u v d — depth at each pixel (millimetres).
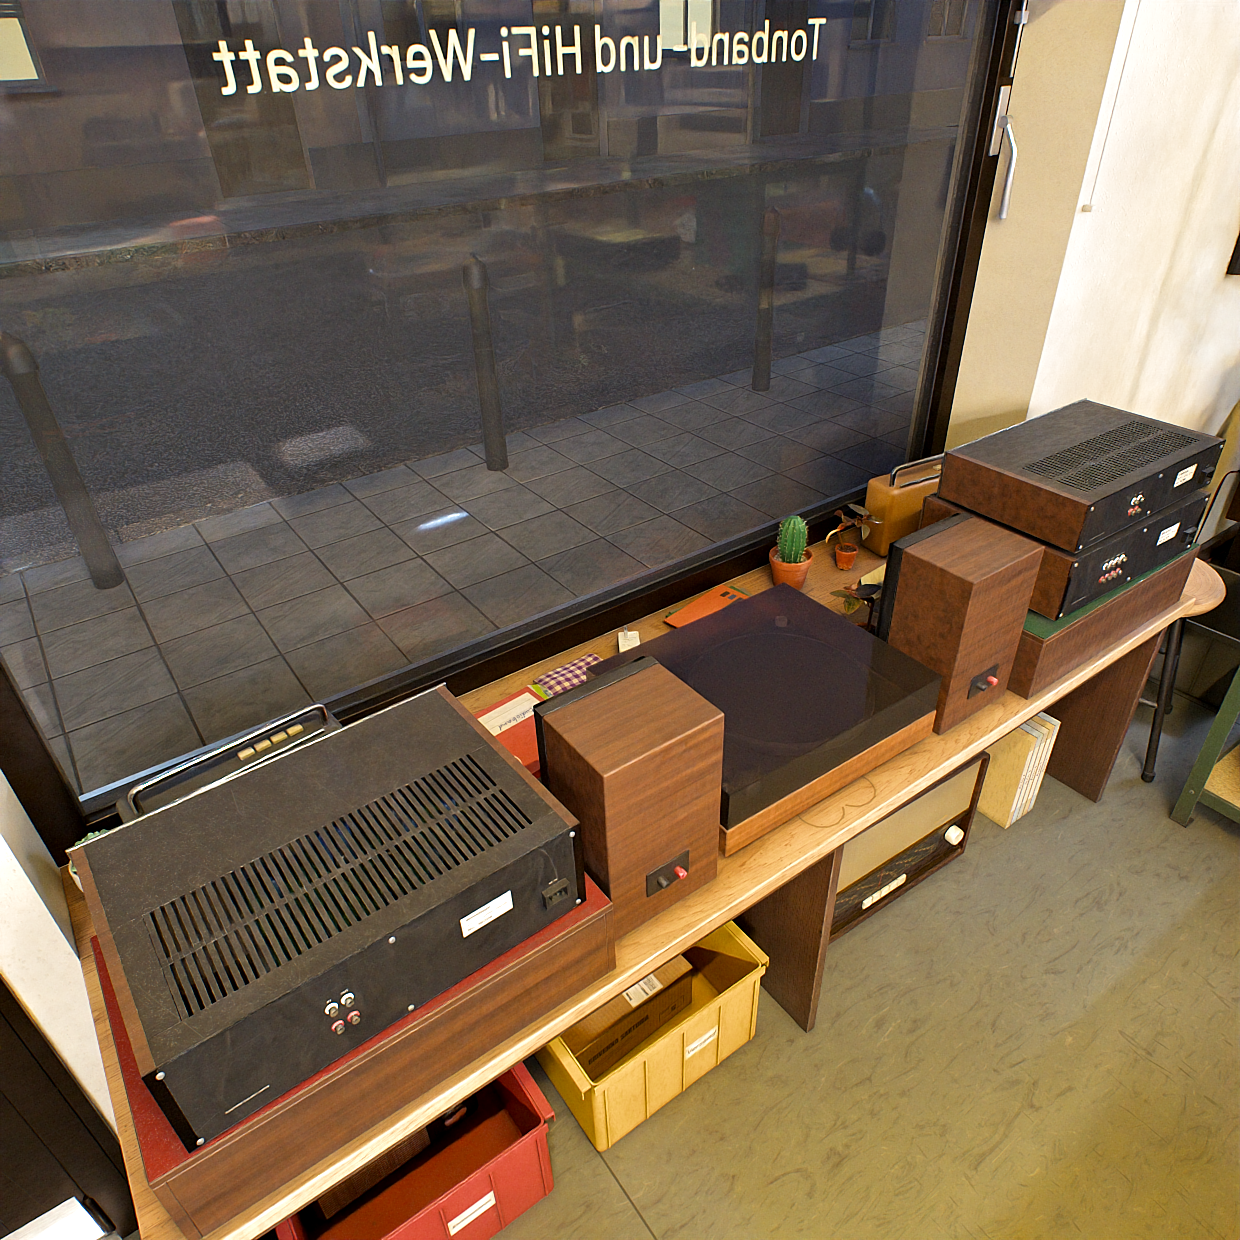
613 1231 1393
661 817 1075
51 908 1113
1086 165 1661
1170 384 2293
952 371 2023
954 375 2034
